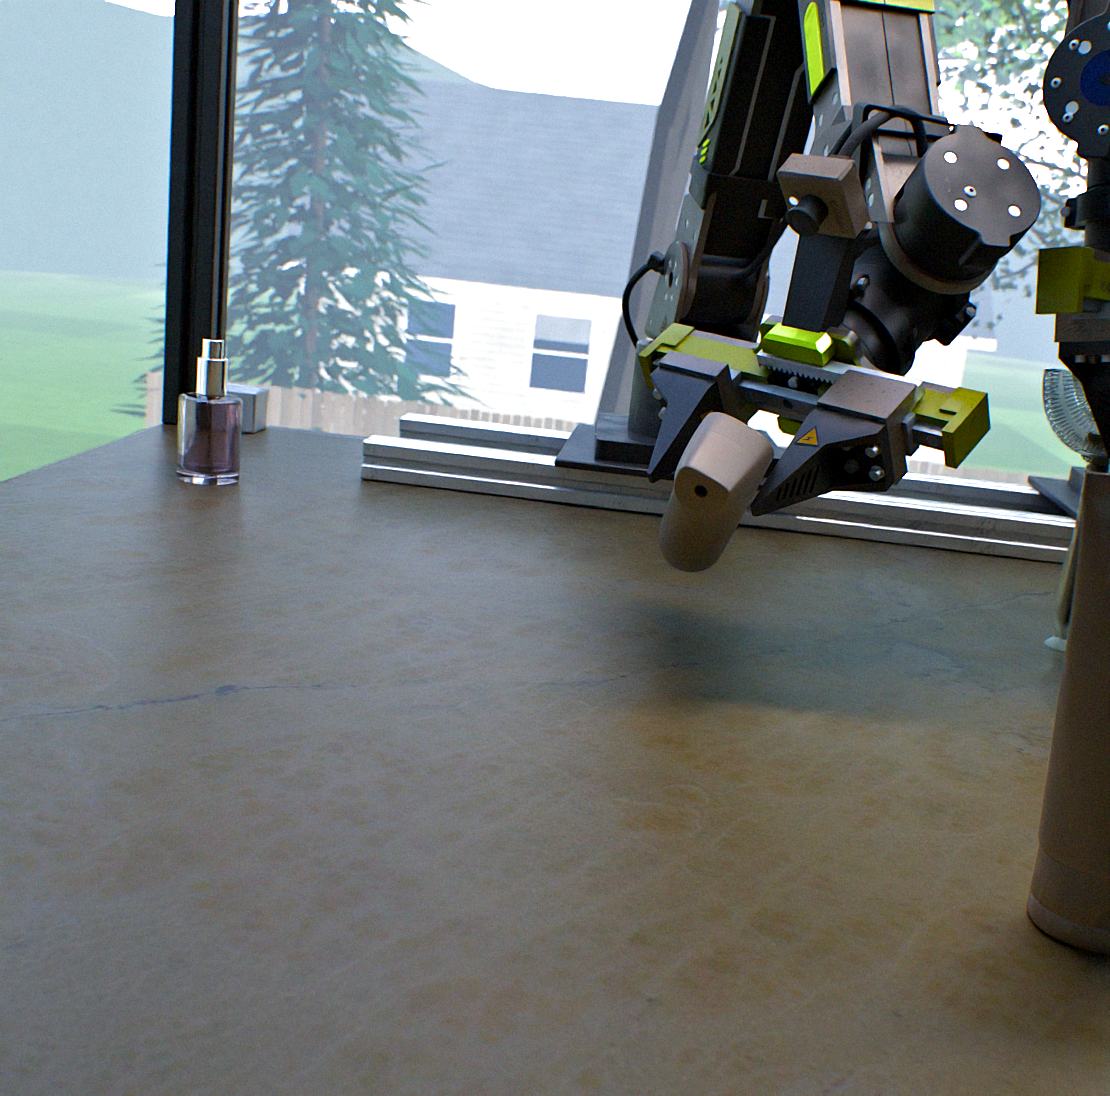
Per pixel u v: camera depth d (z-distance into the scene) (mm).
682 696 624
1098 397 719
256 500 916
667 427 668
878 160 683
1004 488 1103
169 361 1142
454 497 991
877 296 674
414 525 894
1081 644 417
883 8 771
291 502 921
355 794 487
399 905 414
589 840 470
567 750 547
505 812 485
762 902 440
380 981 373
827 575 879
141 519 834
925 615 808
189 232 1124
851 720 617
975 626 796
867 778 552
